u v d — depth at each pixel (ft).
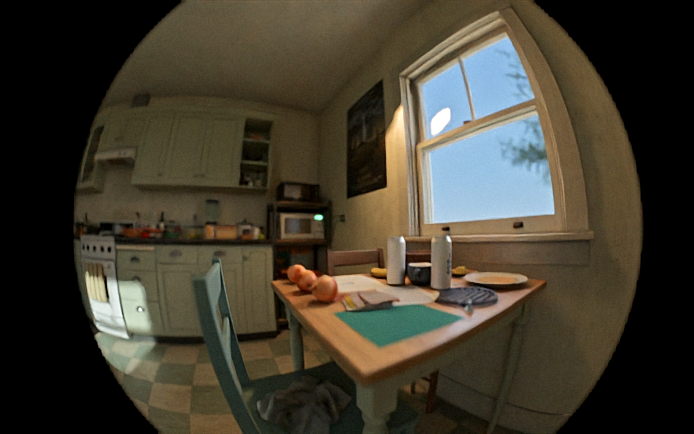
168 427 1.511
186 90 5.921
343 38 4.908
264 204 7.929
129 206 5.306
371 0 3.567
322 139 8.758
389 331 1.251
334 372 2.286
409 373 1.198
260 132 7.818
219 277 1.731
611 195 1.401
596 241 1.615
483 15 2.406
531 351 2.195
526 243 2.412
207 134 5.956
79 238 2.614
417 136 4.609
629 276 1.045
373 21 4.281
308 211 8.705
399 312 1.593
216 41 4.145
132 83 3.940
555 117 1.926
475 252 3.089
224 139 6.269
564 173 1.936
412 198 4.423
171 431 1.452
